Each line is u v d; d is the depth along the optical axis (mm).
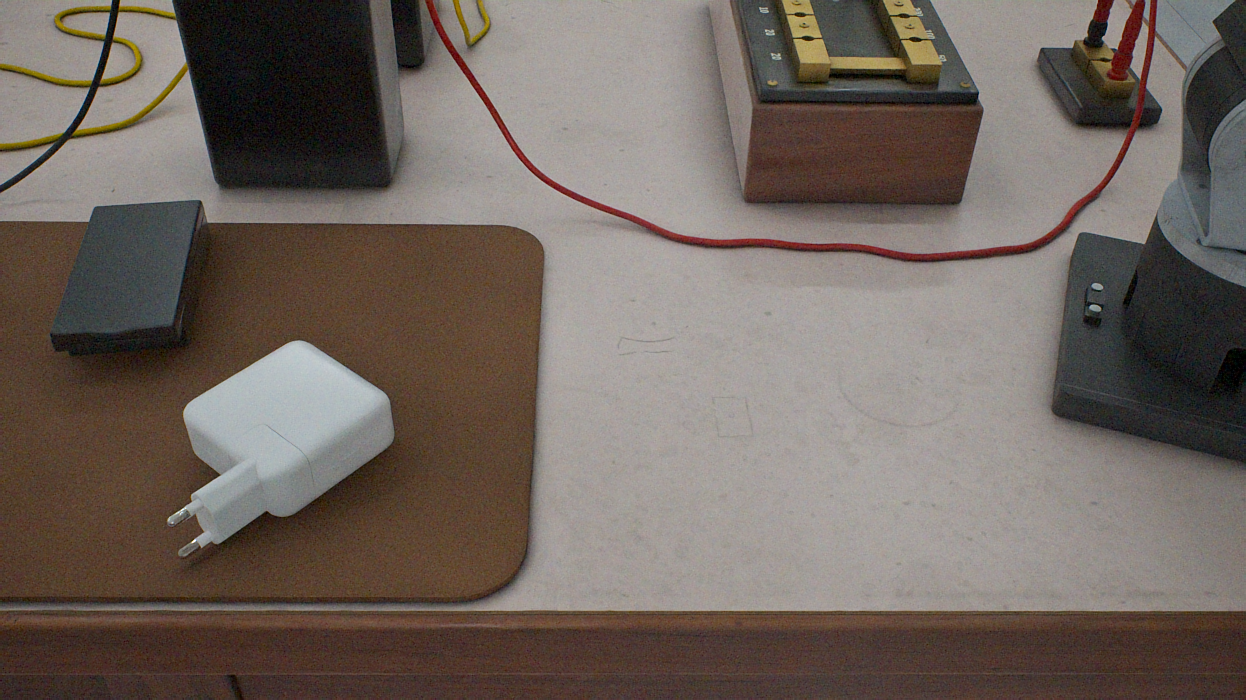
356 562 467
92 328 539
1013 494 507
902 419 543
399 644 457
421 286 608
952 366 573
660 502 500
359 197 680
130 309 550
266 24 618
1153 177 713
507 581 464
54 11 868
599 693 534
